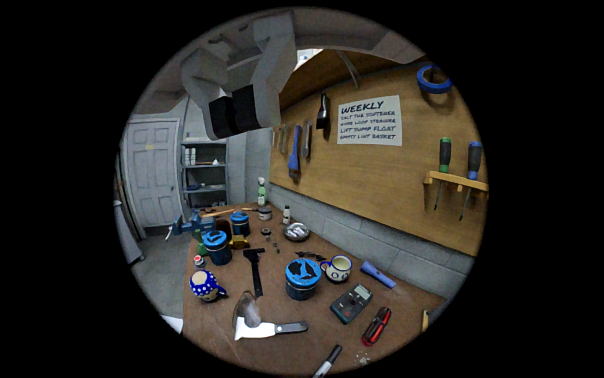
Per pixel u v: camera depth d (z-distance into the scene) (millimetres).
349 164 437
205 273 197
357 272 351
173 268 646
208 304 155
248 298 222
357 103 350
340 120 432
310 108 560
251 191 1680
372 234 390
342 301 215
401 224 284
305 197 702
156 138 731
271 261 404
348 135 418
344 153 448
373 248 383
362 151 384
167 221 1072
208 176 1518
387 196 326
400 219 288
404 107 217
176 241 1059
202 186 1342
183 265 764
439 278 142
